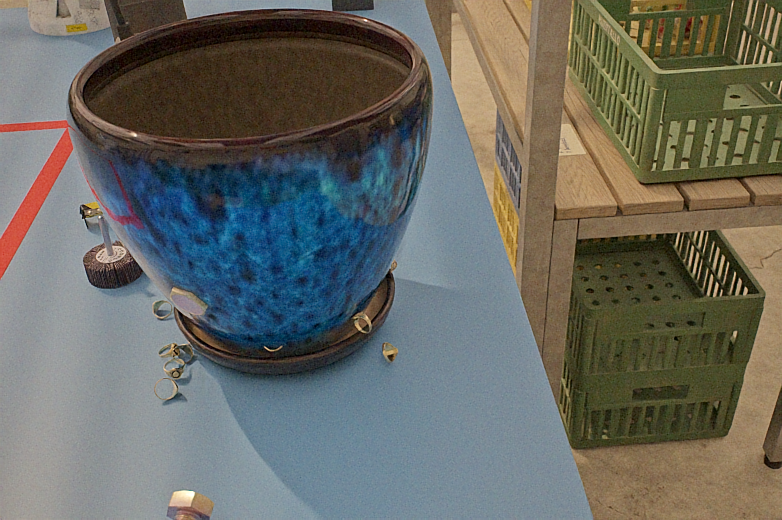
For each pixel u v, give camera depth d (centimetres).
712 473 149.5
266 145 49.8
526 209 114.7
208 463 58.8
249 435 60.8
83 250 81.6
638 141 117.3
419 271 76.7
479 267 76.9
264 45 71.3
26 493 57.2
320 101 73.1
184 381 65.8
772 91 136.7
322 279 57.6
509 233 202.8
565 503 54.9
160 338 70.2
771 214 118.0
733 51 149.3
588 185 119.6
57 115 107.7
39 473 58.6
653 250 177.7
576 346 144.8
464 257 78.3
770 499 144.4
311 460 58.7
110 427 62.0
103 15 133.6
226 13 68.9
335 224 54.3
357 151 52.1
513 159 191.3
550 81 104.2
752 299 137.1
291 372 64.8
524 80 151.0
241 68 72.0
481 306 72.2
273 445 59.9
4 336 71.2
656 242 177.4
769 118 114.0
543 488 55.9
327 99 72.8
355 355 67.6
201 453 59.6
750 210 117.4
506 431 60.2
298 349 65.1
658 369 144.8
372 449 59.3
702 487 147.1
